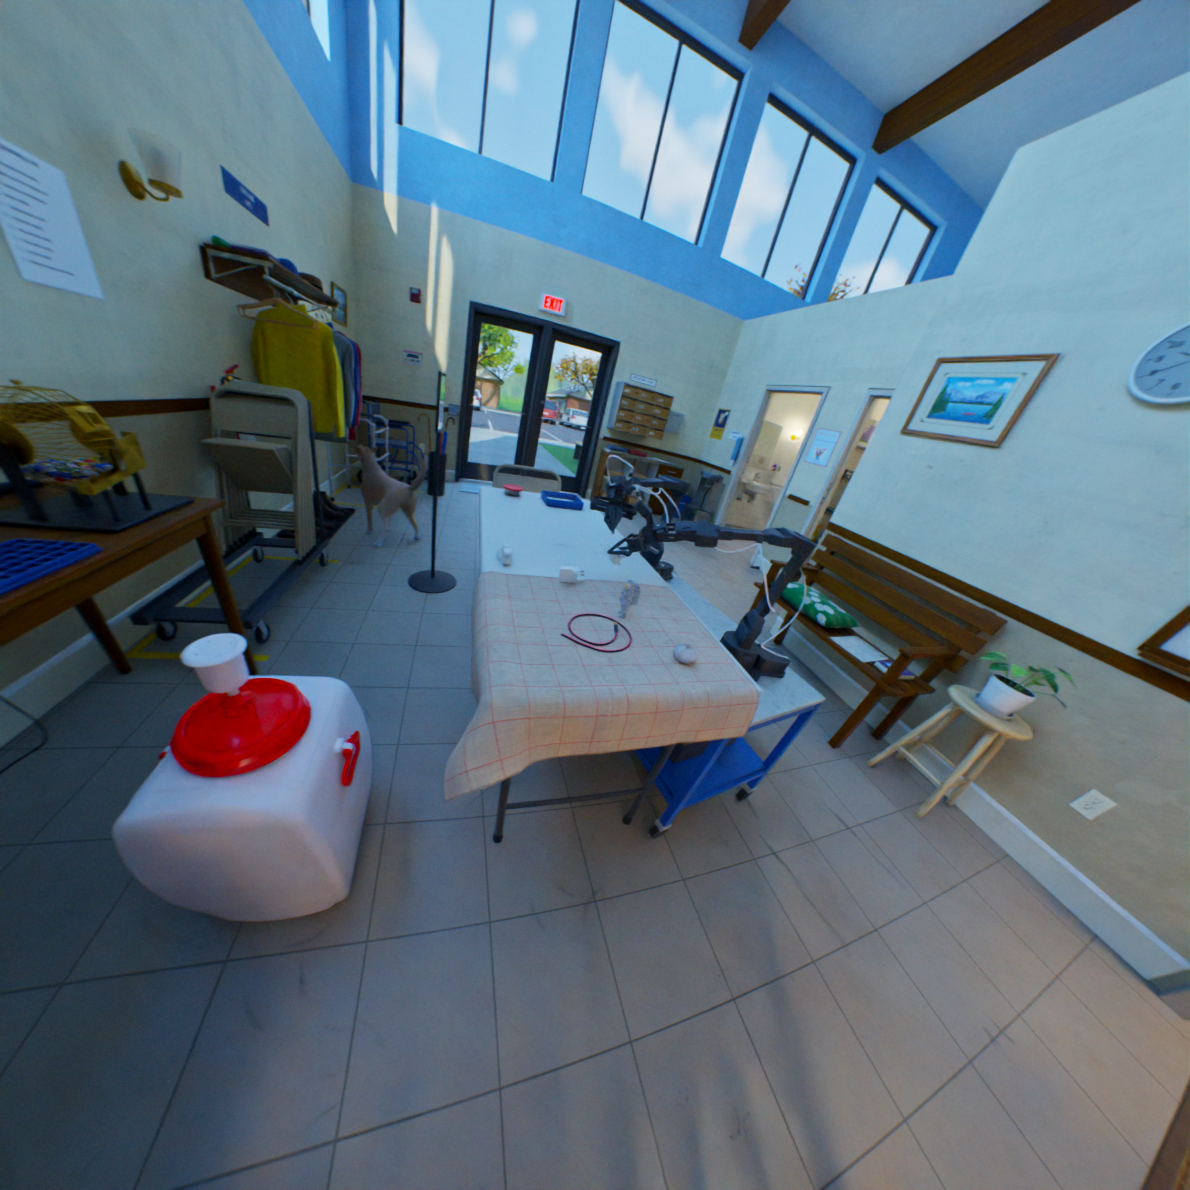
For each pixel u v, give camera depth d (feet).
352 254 10.338
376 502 8.589
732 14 9.100
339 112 8.046
